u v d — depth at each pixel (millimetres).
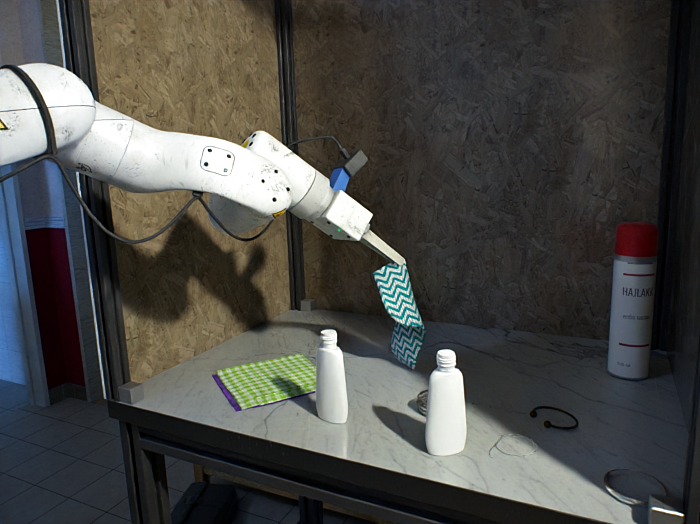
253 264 1218
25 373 2716
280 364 978
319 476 711
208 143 633
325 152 1281
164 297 977
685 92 915
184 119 999
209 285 1086
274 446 724
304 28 1249
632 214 1010
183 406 838
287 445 714
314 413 800
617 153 1004
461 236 1168
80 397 2766
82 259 2651
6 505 1901
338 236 850
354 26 1193
